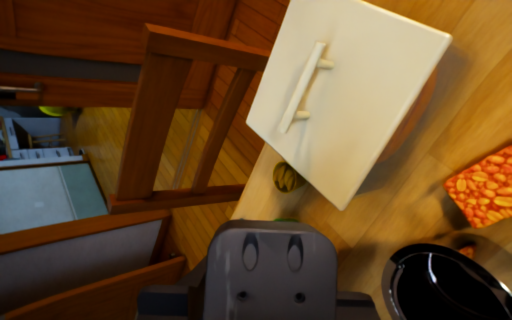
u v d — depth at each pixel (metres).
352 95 0.259
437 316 0.267
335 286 0.115
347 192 0.270
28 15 1.143
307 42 0.289
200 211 1.972
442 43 0.208
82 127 3.936
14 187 3.154
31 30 1.171
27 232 1.780
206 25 1.543
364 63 0.249
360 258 0.355
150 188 0.716
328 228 0.385
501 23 0.249
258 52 0.605
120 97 1.522
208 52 0.545
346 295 0.187
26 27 1.159
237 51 0.570
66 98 1.382
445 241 0.256
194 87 1.726
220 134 0.715
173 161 2.191
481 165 0.251
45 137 4.938
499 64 0.251
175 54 0.520
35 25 1.168
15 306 1.969
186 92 1.717
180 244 2.205
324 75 0.278
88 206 3.283
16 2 1.110
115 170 3.115
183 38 0.508
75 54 1.295
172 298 0.183
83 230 1.913
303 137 0.301
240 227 0.117
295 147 0.309
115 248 2.154
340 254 0.375
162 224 2.267
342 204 0.275
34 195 3.157
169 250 2.343
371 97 0.247
